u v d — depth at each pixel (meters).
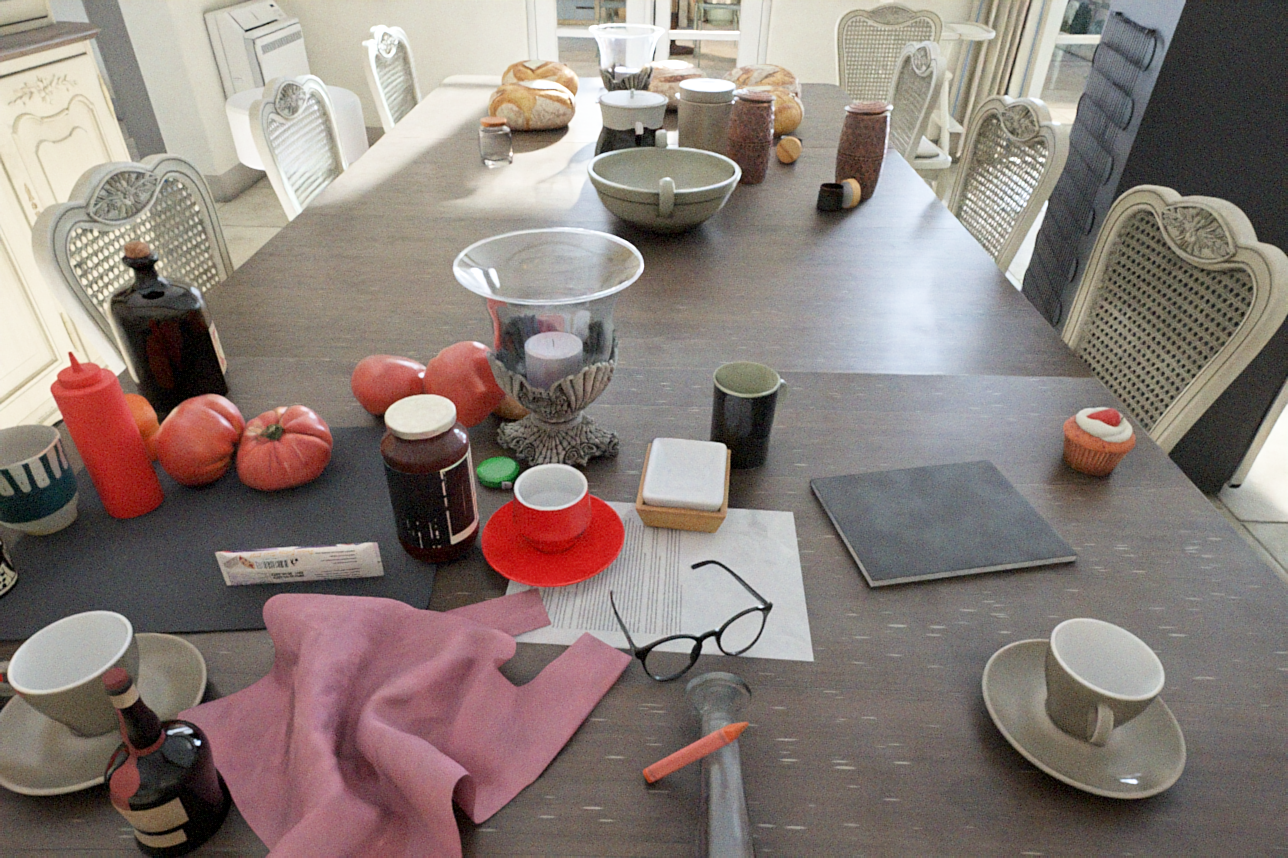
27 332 2.105
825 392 1.127
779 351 1.226
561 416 0.950
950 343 1.256
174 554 0.833
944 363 1.202
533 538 0.797
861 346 1.243
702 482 0.915
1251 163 1.727
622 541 0.835
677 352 1.218
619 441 1.019
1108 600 0.806
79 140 2.270
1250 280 1.163
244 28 3.789
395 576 0.811
